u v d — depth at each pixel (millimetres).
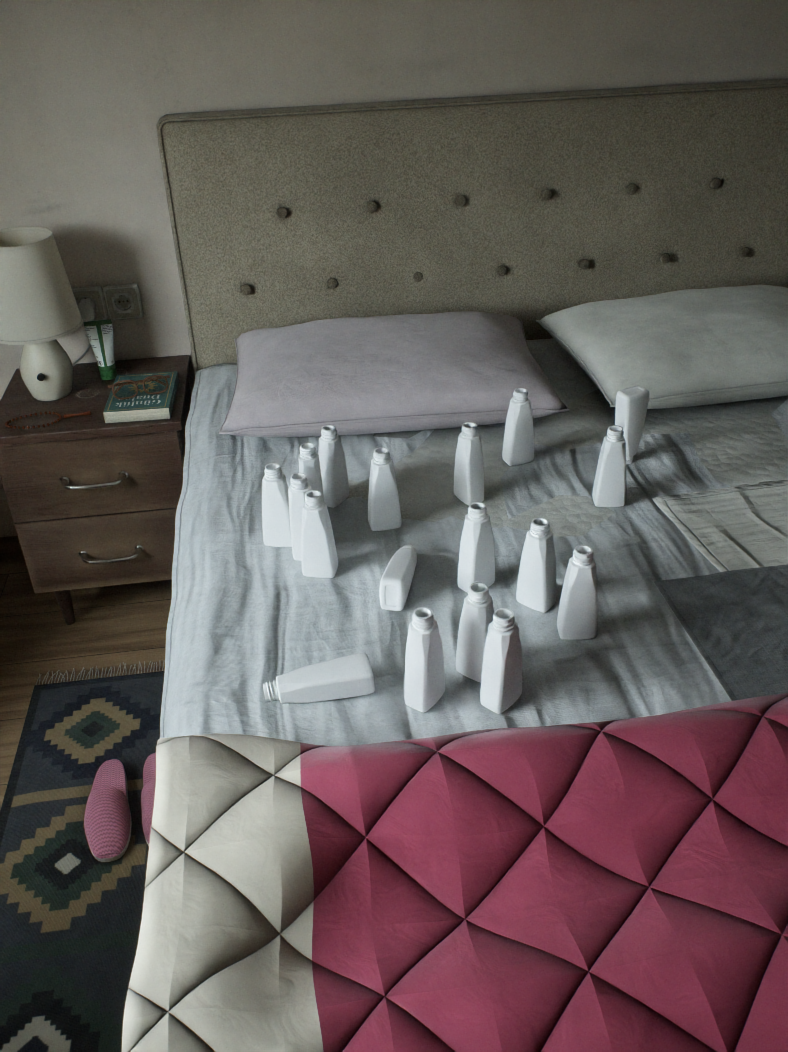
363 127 2084
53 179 2141
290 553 1593
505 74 2151
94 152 2122
